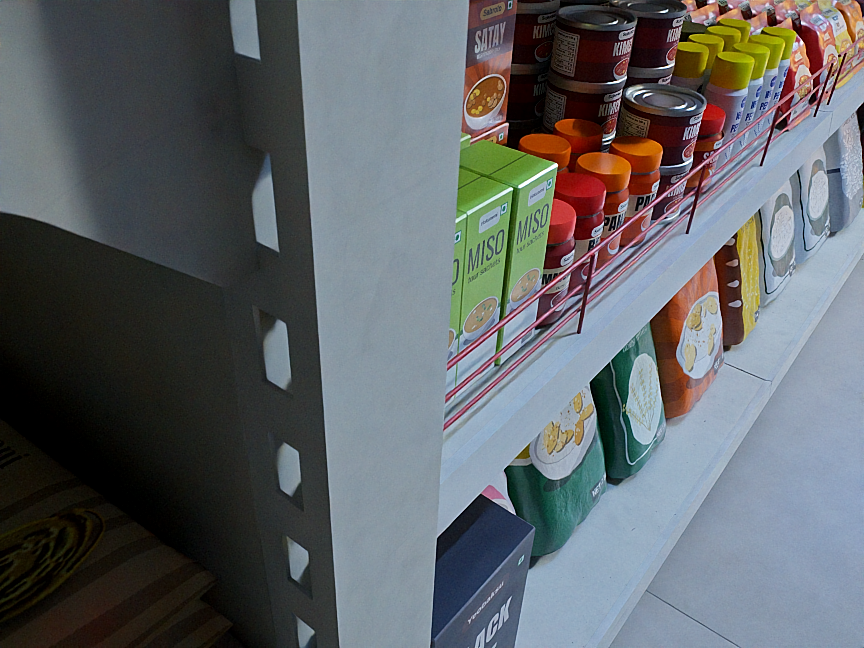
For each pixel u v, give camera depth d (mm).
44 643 245
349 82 172
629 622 1014
